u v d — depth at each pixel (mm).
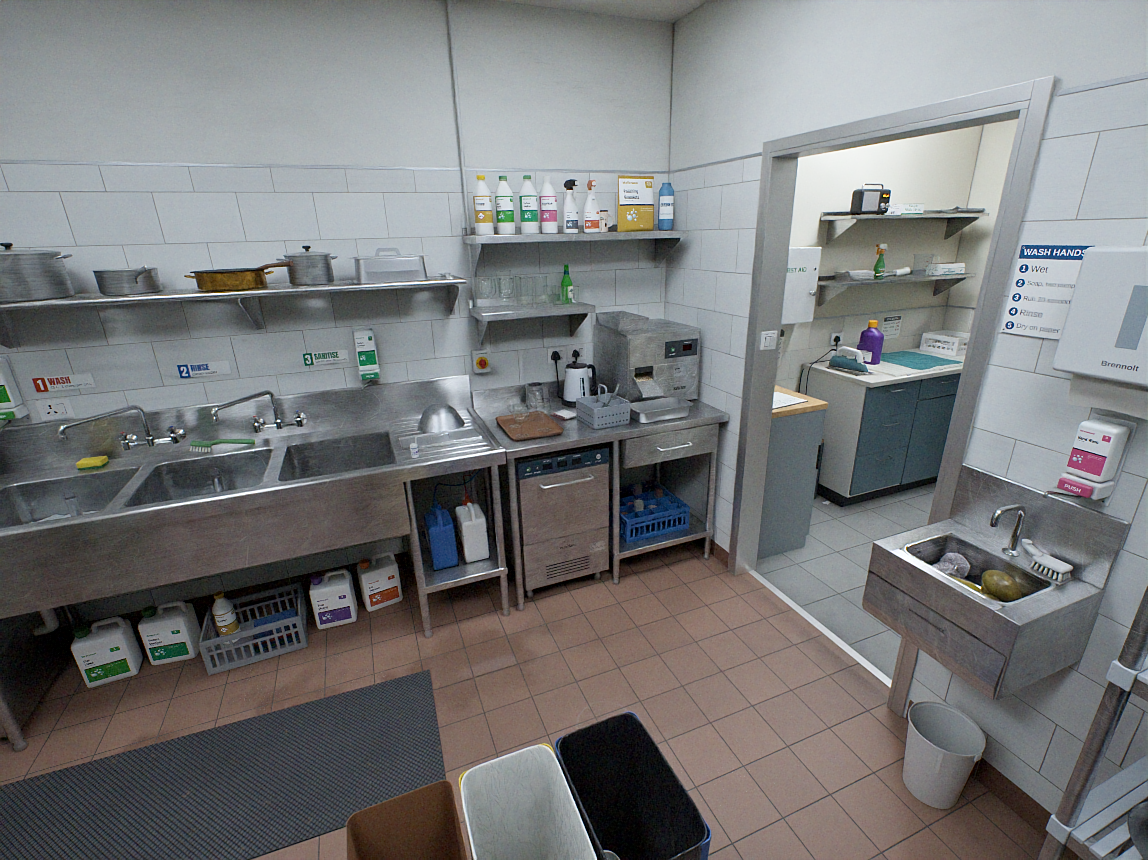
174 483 2424
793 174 2356
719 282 2761
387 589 2801
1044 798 1677
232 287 2163
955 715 1827
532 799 1447
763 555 3152
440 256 2714
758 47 2291
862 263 3769
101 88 2075
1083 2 1317
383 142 2476
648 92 2855
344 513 2218
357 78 2366
